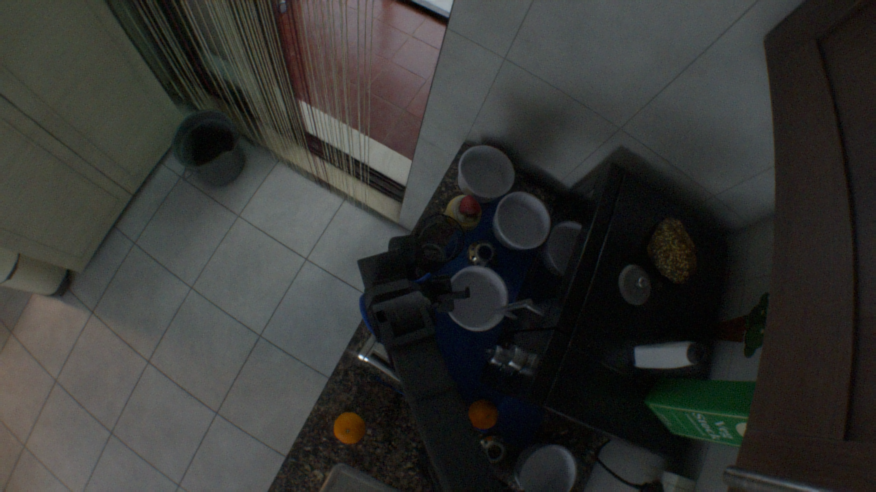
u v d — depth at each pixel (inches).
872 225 6.46
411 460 25.74
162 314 54.88
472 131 34.39
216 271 59.43
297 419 54.71
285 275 61.91
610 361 20.62
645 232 24.03
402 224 67.86
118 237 56.79
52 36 29.30
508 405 28.46
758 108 17.62
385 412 26.62
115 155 48.71
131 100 46.91
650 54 19.08
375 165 70.47
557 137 29.48
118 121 46.27
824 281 7.18
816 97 9.62
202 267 59.07
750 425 7.31
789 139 10.46
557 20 20.41
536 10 20.50
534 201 32.66
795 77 11.02
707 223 28.26
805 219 8.62
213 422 51.36
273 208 65.12
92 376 48.09
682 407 16.97
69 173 40.85
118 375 49.54
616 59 20.64
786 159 10.31
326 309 61.58
